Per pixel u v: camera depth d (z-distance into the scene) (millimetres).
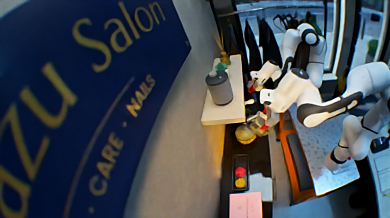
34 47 62
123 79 226
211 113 680
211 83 599
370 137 379
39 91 79
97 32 160
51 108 97
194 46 686
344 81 1334
